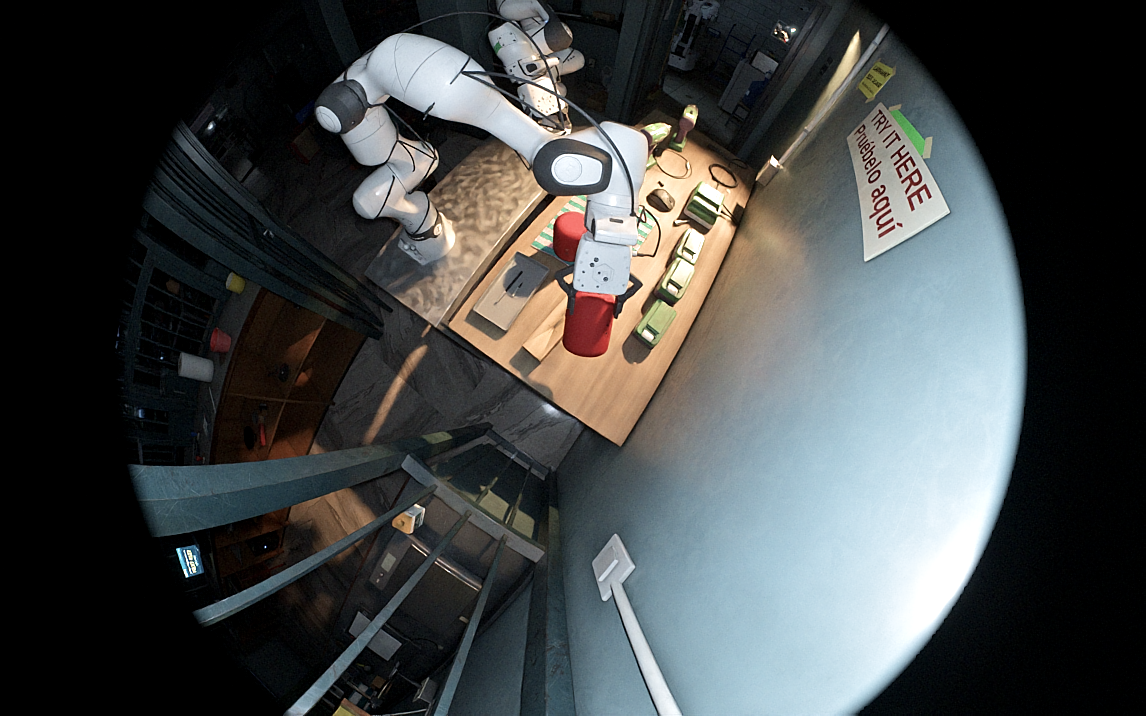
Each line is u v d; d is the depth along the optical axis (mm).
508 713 175
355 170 1893
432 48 182
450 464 924
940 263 76
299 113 1441
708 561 215
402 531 619
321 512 1368
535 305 800
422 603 560
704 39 2183
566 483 1078
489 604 630
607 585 319
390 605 196
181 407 370
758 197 818
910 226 114
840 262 251
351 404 1546
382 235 1772
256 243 551
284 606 1001
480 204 903
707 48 2298
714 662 108
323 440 1478
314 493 277
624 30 1107
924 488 55
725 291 694
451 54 199
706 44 2261
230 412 872
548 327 752
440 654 558
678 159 954
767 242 554
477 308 784
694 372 597
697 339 708
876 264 176
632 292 534
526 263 817
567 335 607
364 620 533
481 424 1406
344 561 1309
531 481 1388
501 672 304
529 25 508
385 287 829
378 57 161
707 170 957
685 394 572
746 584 153
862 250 207
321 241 1740
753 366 374
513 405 1626
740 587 156
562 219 701
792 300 347
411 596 561
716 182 947
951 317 64
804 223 394
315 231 1755
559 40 393
